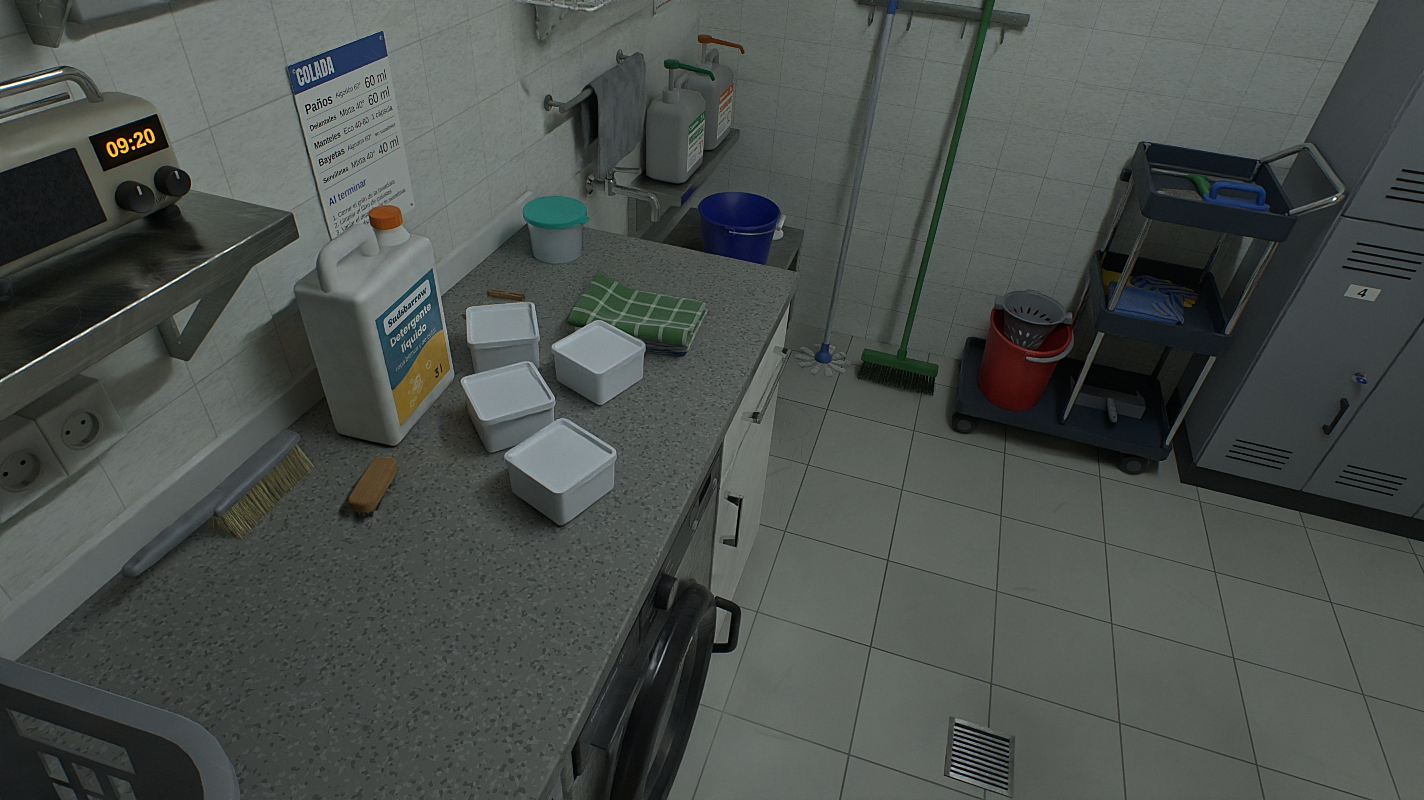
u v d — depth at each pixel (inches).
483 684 36.53
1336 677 81.23
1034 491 99.86
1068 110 97.08
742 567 81.94
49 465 34.48
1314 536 96.61
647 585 41.96
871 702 76.02
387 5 49.52
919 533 93.23
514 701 35.97
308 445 47.98
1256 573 91.47
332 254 41.41
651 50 91.44
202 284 29.27
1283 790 71.65
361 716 35.00
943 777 70.75
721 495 59.77
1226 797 70.84
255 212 32.35
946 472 101.63
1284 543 95.41
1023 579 88.78
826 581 86.96
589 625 39.31
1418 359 84.05
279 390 48.13
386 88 50.95
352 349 43.81
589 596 40.65
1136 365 113.07
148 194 29.39
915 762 71.67
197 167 39.65
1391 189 76.08
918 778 70.55
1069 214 104.06
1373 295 81.83
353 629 38.36
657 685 47.91
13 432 32.81
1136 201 100.61
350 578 40.65
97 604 38.61
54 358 24.79
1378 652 83.93
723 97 101.28
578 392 52.96
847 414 109.55
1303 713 77.80
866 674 78.33
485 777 33.26
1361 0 82.66
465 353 56.06
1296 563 93.03
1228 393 94.73
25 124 26.70
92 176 28.02
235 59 40.24
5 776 26.81
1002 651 81.31
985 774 71.03
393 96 51.75
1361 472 93.08
